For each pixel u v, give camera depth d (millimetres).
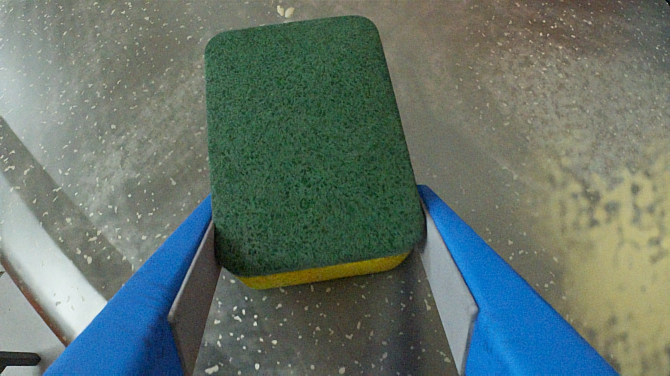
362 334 138
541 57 177
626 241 148
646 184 156
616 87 173
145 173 157
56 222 149
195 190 155
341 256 113
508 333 73
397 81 171
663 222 152
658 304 140
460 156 160
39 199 152
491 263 94
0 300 997
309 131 125
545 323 74
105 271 143
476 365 81
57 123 165
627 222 151
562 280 144
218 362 134
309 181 120
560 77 173
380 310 141
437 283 107
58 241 145
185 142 162
